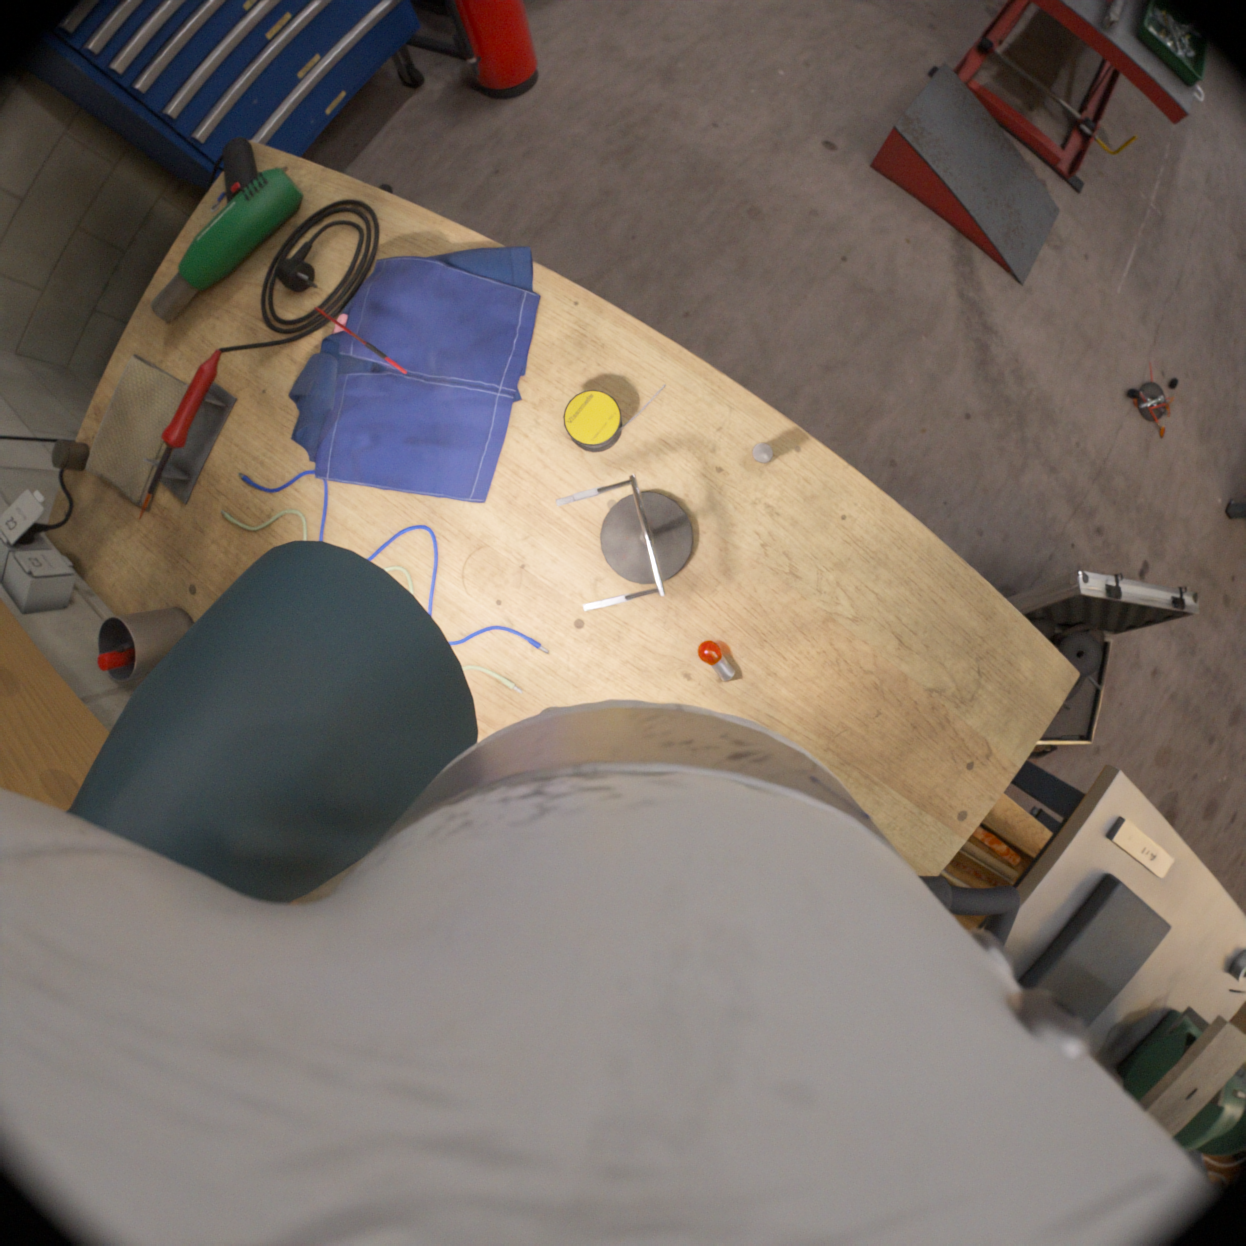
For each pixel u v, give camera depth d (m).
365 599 0.198
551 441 0.532
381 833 0.196
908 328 1.215
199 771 0.136
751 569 0.540
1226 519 1.218
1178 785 1.341
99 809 0.117
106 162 0.794
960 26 1.034
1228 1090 0.351
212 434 0.538
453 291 0.493
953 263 1.180
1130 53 0.563
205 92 0.644
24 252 0.748
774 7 1.073
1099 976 0.488
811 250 1.199
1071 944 0.484
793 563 0.538
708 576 0.543
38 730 0.342
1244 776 1.327
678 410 0.523
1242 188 1.008
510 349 0.513
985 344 1.207
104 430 0.516
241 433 0.540
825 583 0.539
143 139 0.725
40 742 0.336
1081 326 1.178
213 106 0.686
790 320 1.228
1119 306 1.157
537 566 0.548
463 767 0.061
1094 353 1.186
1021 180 1.069
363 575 0.204
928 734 0.555
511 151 1.185
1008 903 0.091
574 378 0.523
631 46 1.120
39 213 0.718
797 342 1.235
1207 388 1.165
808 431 1.263
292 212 0.484
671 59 1.124
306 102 0.873
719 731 0.061
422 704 0.202
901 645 0.544
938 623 0.540
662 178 1.186
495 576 0.550
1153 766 1.335
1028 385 1.215
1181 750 1.325
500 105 1.163
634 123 1.163
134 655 0.479
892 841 0.573
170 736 0.136
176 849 0.124
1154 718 1.315
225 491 0.549
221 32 0.557
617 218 1.207
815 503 0.530
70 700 0.398
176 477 0.520
